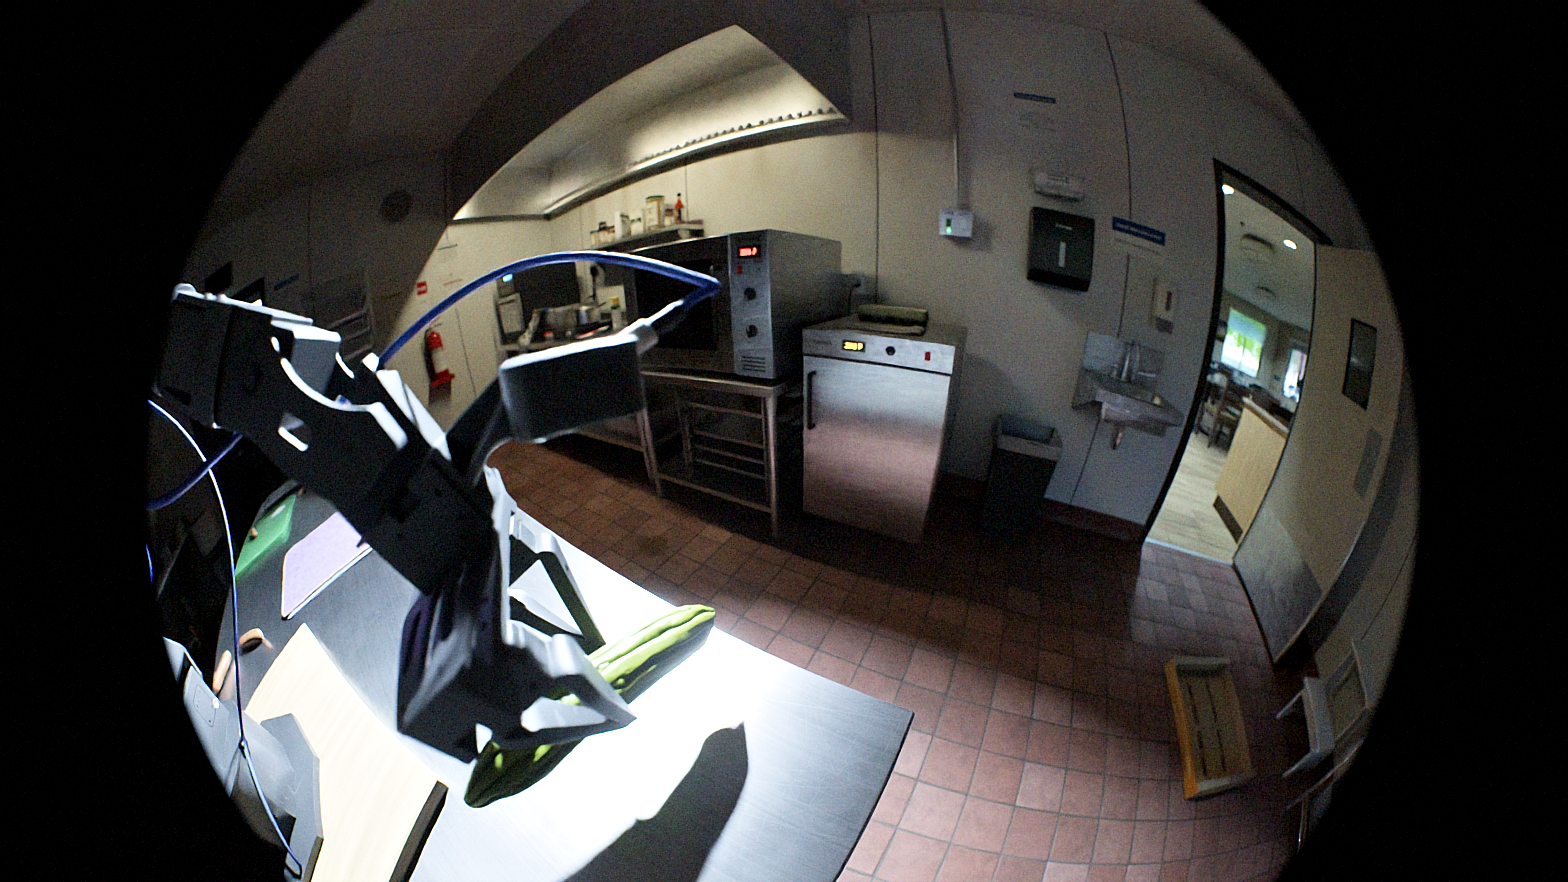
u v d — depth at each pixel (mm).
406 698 61
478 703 66
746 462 1932
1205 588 1183
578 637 187
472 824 129
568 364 101
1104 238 1082
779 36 733
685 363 1584
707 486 1898
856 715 235
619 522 1928
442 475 94
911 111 1197
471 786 98
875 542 1760
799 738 222
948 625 1316
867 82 1186
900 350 1225
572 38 730
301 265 819
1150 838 407
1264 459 1158
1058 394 1542
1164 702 799
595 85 853
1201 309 929
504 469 2497
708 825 167
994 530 1705
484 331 2488
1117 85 583
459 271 2089
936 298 1646
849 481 1582
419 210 1541
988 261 1433
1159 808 478
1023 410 1674
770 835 163
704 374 1605
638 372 119
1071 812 615
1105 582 1382
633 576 1585
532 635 110
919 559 1647
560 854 133
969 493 2022
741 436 1845
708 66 1233
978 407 1793
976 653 1191
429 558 97
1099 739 788
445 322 2145
